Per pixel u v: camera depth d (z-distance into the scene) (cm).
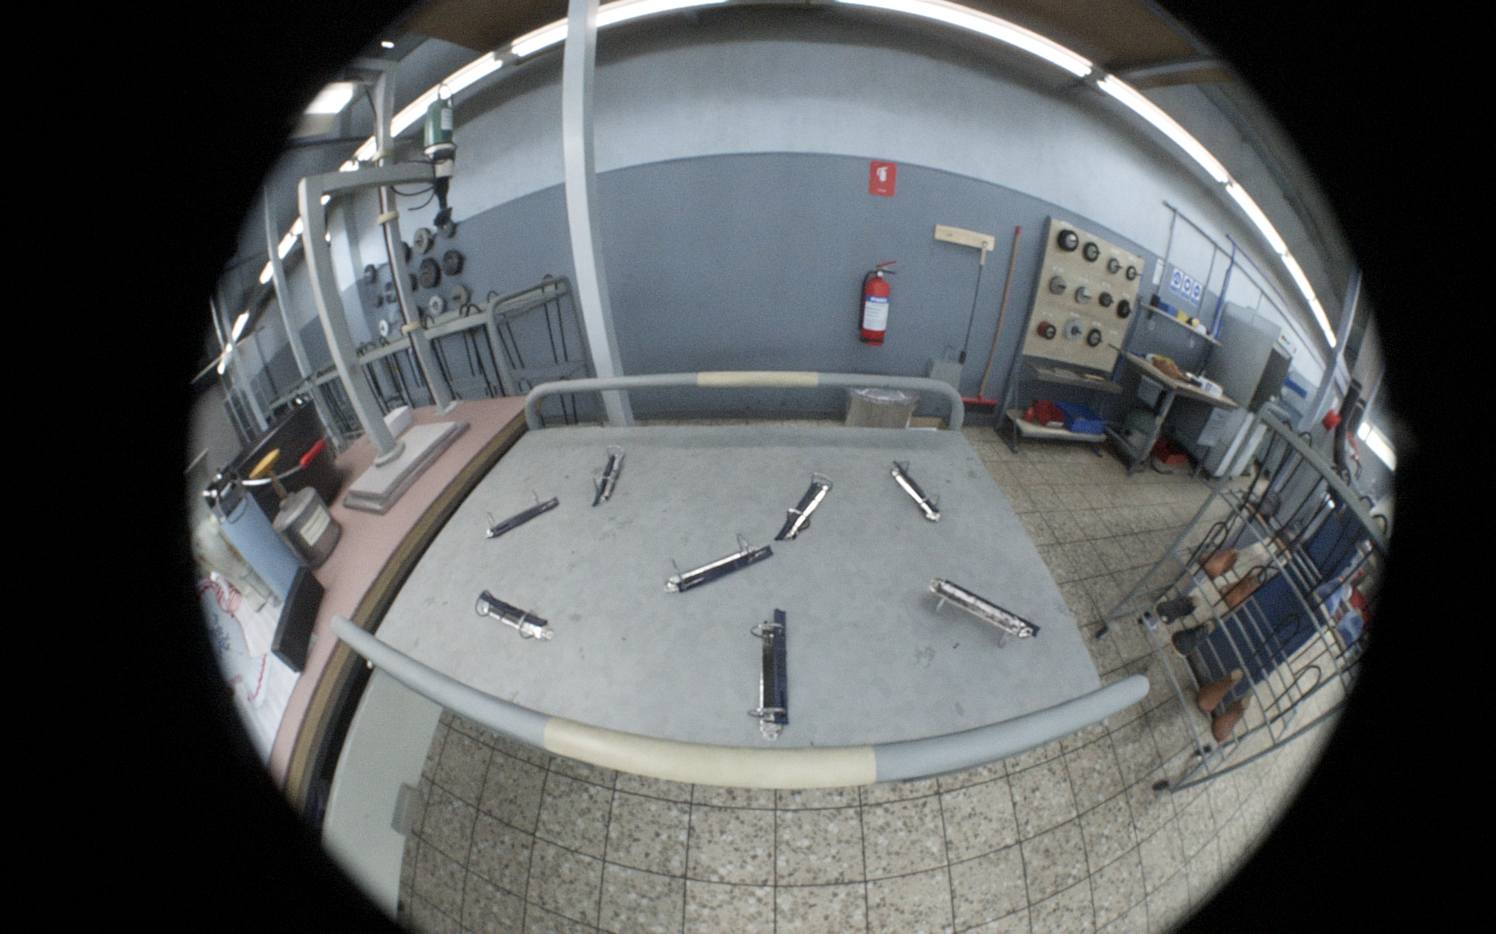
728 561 38.9
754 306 198.4
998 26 57.3
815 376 58.8
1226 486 191.4
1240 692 49.5
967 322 201.1
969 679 27.7
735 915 43.4
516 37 48.6
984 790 70.6
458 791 52.1
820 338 211.6
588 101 46.2
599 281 76.6
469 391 220.7
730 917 42.7
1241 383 148.0
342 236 94.5
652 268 180.3
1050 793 63.7
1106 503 177.4
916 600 35.5
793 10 81.1
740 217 164.6
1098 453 221.6
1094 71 57.4
